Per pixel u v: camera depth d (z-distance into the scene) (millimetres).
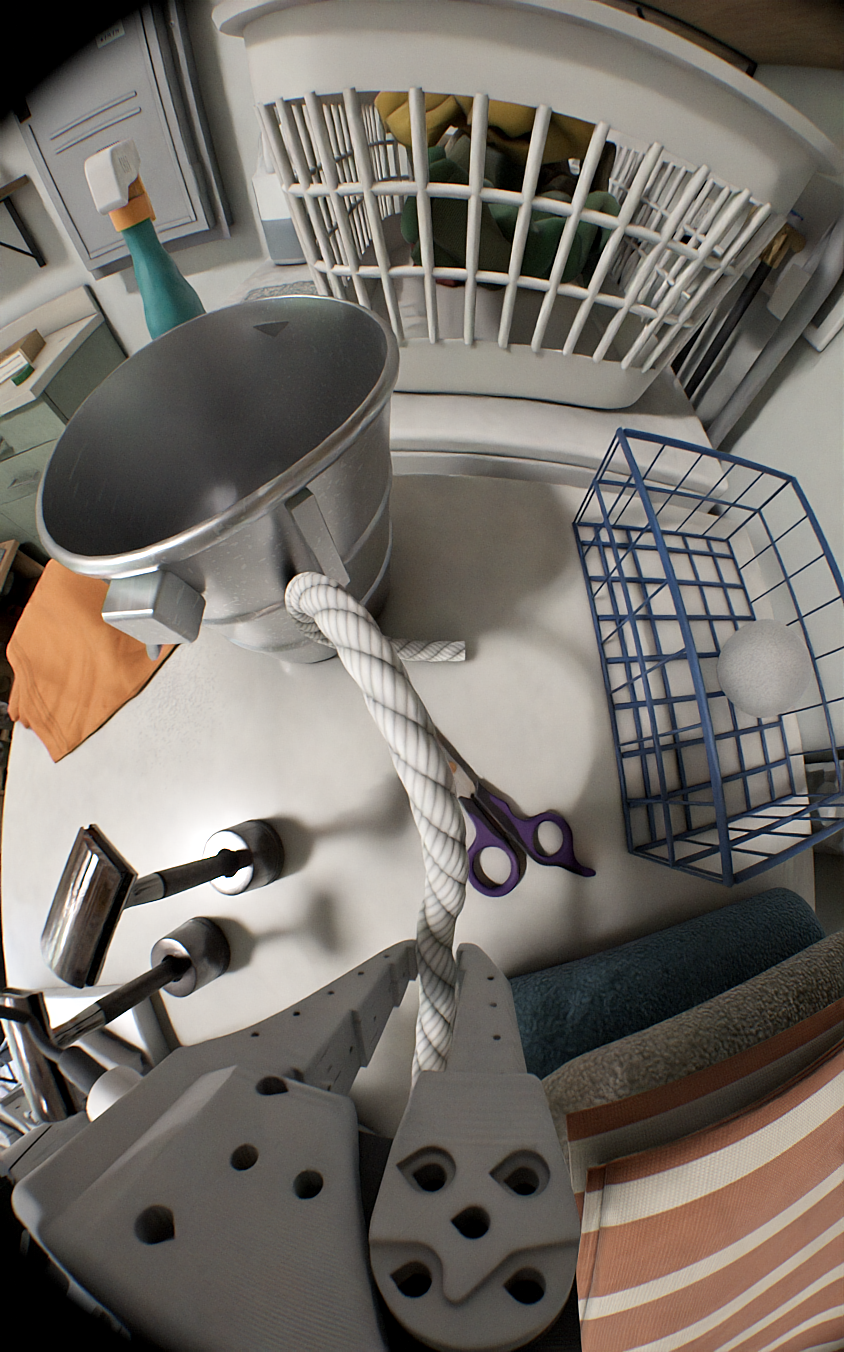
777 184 87
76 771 146
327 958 154
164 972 103
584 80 59
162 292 144
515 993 142
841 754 270
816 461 275
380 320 96
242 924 149
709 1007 107
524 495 256
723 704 236
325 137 75
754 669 190
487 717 206
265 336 110
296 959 150
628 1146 55
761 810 216
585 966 153
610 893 189
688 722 227
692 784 216
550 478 318
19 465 436
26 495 525
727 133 70
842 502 254
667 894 193
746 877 113
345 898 165
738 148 75
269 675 190
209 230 341
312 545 93
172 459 120
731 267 152
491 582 230
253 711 183
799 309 197
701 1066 86
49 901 116
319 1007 54
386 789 186
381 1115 129
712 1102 63
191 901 146
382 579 175
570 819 197
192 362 101
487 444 277
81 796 143
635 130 80
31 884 114
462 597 224
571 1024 126
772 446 331
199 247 392
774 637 185
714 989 137
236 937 146
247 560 85
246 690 185
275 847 159
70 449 69
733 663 203
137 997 82
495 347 230
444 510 241
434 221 149
